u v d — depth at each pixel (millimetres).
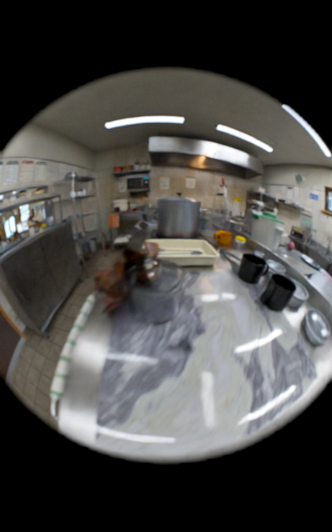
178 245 589
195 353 183
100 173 2245
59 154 879
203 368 155
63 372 125
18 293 502
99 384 116
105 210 2738
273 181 1947
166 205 624
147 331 226
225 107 477
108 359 162
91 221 2537
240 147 1545
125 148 1990
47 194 818
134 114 798
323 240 939
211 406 90
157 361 171
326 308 140
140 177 2137
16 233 1350
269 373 111
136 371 151
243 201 2730
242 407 72
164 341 208
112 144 1727
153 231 877
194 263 453
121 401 97
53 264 1020
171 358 176
